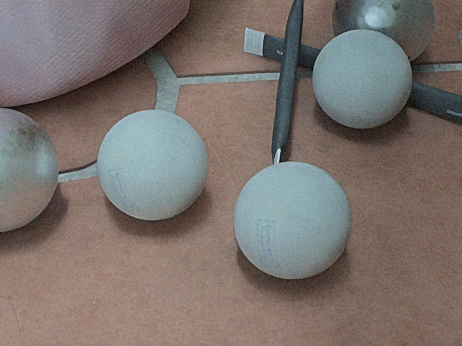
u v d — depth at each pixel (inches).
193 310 12.93
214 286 13.23
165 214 13.64
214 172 14.95
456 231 13.73
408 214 14.05
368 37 14.78
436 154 15.00
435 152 15.04
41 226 14.26
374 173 14.75
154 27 16.41
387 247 13.58
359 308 12.78
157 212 13.56
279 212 12.33
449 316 12.58
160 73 17.15
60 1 14.62
